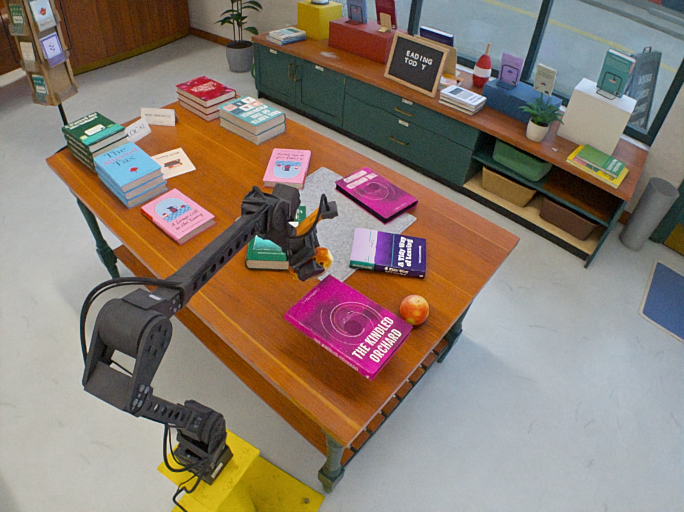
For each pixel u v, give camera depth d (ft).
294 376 3.217
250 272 3.924
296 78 10.327
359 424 2.976
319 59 9.479
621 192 6.507
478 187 8.787
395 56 8.587
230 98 5.907
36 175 8.958
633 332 6.726
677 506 4.627
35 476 4.609
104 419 5.274
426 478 5.028
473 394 5.871
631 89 8.936
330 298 3.260
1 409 5.159
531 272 7.614
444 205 4.775
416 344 3.475
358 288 3.861
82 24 11.964
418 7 9.806
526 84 8.274
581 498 4.809
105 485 4.674
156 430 5.249
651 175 7.873
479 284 3.970
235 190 4.761
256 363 3.275
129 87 12.238
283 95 10.984
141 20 13.398
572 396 5.867
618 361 6.307
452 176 8.844
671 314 7.022
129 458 4.951
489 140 8.658
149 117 5.704
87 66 13.053
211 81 6.075
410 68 8.454
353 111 9.703
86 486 4.630
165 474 2.969
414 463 5.161
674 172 7.492
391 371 3.290
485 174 8.465
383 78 8.881
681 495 4.728
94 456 4.909
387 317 3.163
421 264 3.971
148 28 13.790
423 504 4.801
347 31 9.574
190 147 5.352
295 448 5.232
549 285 7.410
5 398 5.283
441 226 4.519
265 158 5.237
